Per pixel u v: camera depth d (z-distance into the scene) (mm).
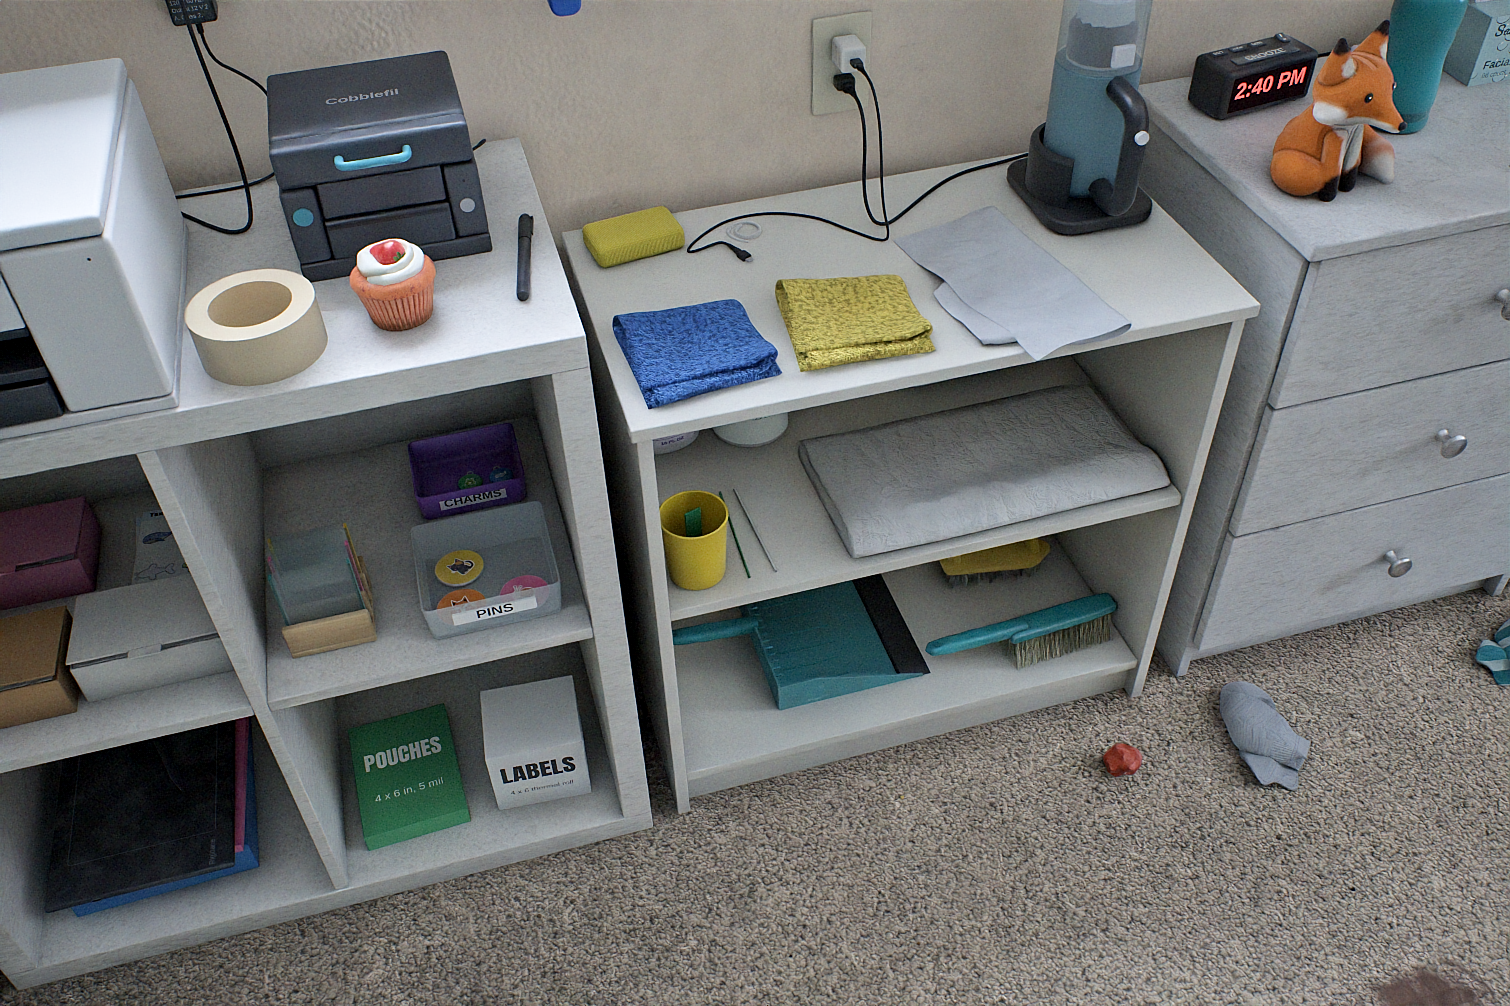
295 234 1209
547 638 1418
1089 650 1800
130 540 1551
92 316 1036
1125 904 1601
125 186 1088
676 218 1543
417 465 1624
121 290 1029
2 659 1339
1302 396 1502
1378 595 1824
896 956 1561
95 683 1357
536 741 1629
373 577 1493
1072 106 1429
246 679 1335
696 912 1611
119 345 1059
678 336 1350
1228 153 1493
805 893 1626
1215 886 1615
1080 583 1892
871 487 1575
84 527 1500
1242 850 1650
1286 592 1757
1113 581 1806
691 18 1431
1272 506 1623
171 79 1324
